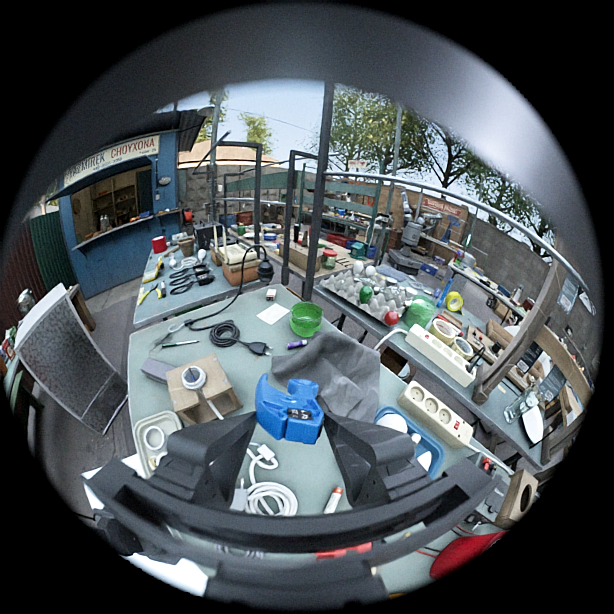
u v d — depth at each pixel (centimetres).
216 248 67.5
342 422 8.8
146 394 25.3
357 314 54.9
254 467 19.7
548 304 9.8
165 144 132.9
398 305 59.0
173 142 138.8
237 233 136.5
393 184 155.3
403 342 45.4
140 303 50.2
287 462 21.0
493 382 22.6
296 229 76.7
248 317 49.7
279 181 66.1
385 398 31.4
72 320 37.0
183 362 34.3
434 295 69.9
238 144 45.0
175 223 217.6
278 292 61.9
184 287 59.2
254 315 50.7
